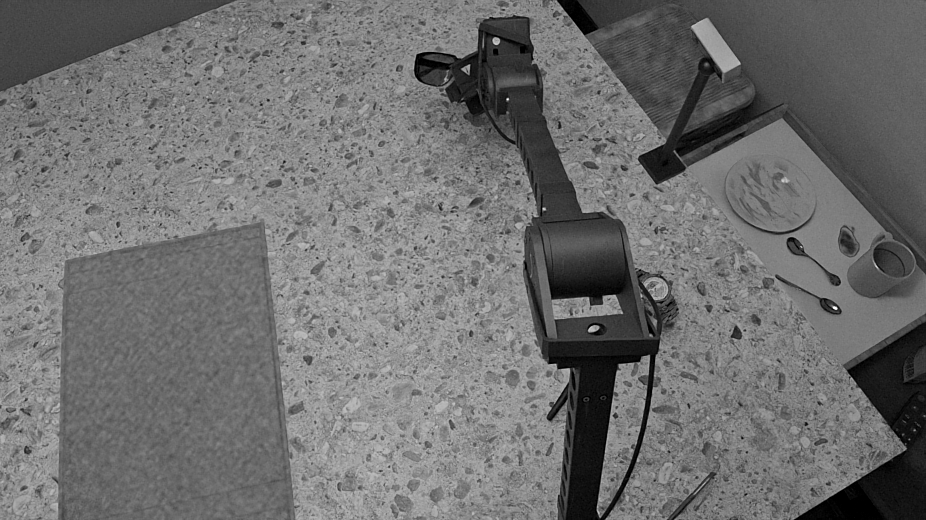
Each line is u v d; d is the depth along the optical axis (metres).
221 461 1.021
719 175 1.517
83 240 1.183
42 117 1.293
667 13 1.672
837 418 1.035
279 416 1.048
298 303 1.128
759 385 1.058
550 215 0.668
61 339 1.105
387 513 0.991
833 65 1.475
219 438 1.035
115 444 1.034
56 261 1.168
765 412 1.041
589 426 0.632
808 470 1.005
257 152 1.251
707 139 1.595
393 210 1.196
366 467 1.018
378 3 1.395
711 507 0.986
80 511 0.995
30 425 1.052
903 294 1.393
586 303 1.119
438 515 0.989
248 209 1.203
